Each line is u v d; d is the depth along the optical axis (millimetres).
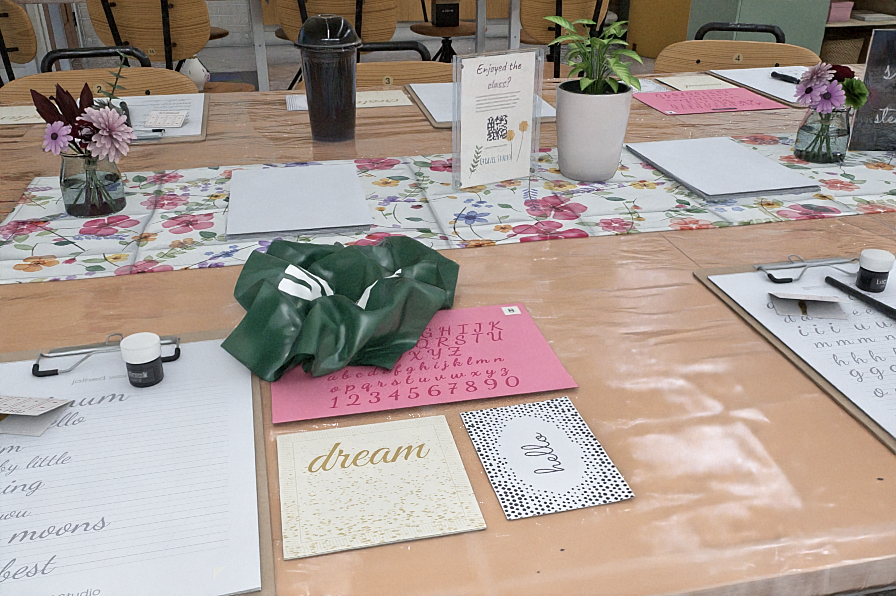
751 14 4729
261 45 3628
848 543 517
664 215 1027
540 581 487
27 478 563
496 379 683
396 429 620
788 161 1231
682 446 605
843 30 5475
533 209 1047
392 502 546
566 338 750
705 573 494
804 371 694
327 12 2572
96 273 869
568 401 652
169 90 1707
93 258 905
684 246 943
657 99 1590
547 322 777
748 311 786
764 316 777
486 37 6879
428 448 599
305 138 1345
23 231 974
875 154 1263
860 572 507
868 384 671
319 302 687
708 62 2015
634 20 6152
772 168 1175
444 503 545
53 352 708
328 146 1304
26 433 607
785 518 537
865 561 504
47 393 657
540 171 1187
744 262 903
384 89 1672
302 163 1217
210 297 823
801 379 688
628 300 819
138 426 617
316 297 761
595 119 1091
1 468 573
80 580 480
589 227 990
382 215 1027
